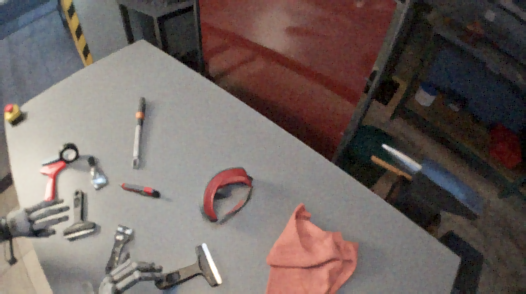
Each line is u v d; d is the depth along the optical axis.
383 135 1.335
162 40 1.192
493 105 1.642
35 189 0.590
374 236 0.584
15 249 1.013
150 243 0.543
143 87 0.918
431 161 0.725
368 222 0.610
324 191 0.668
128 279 0.367
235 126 0.805
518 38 1.180
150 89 0.911
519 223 1.290
